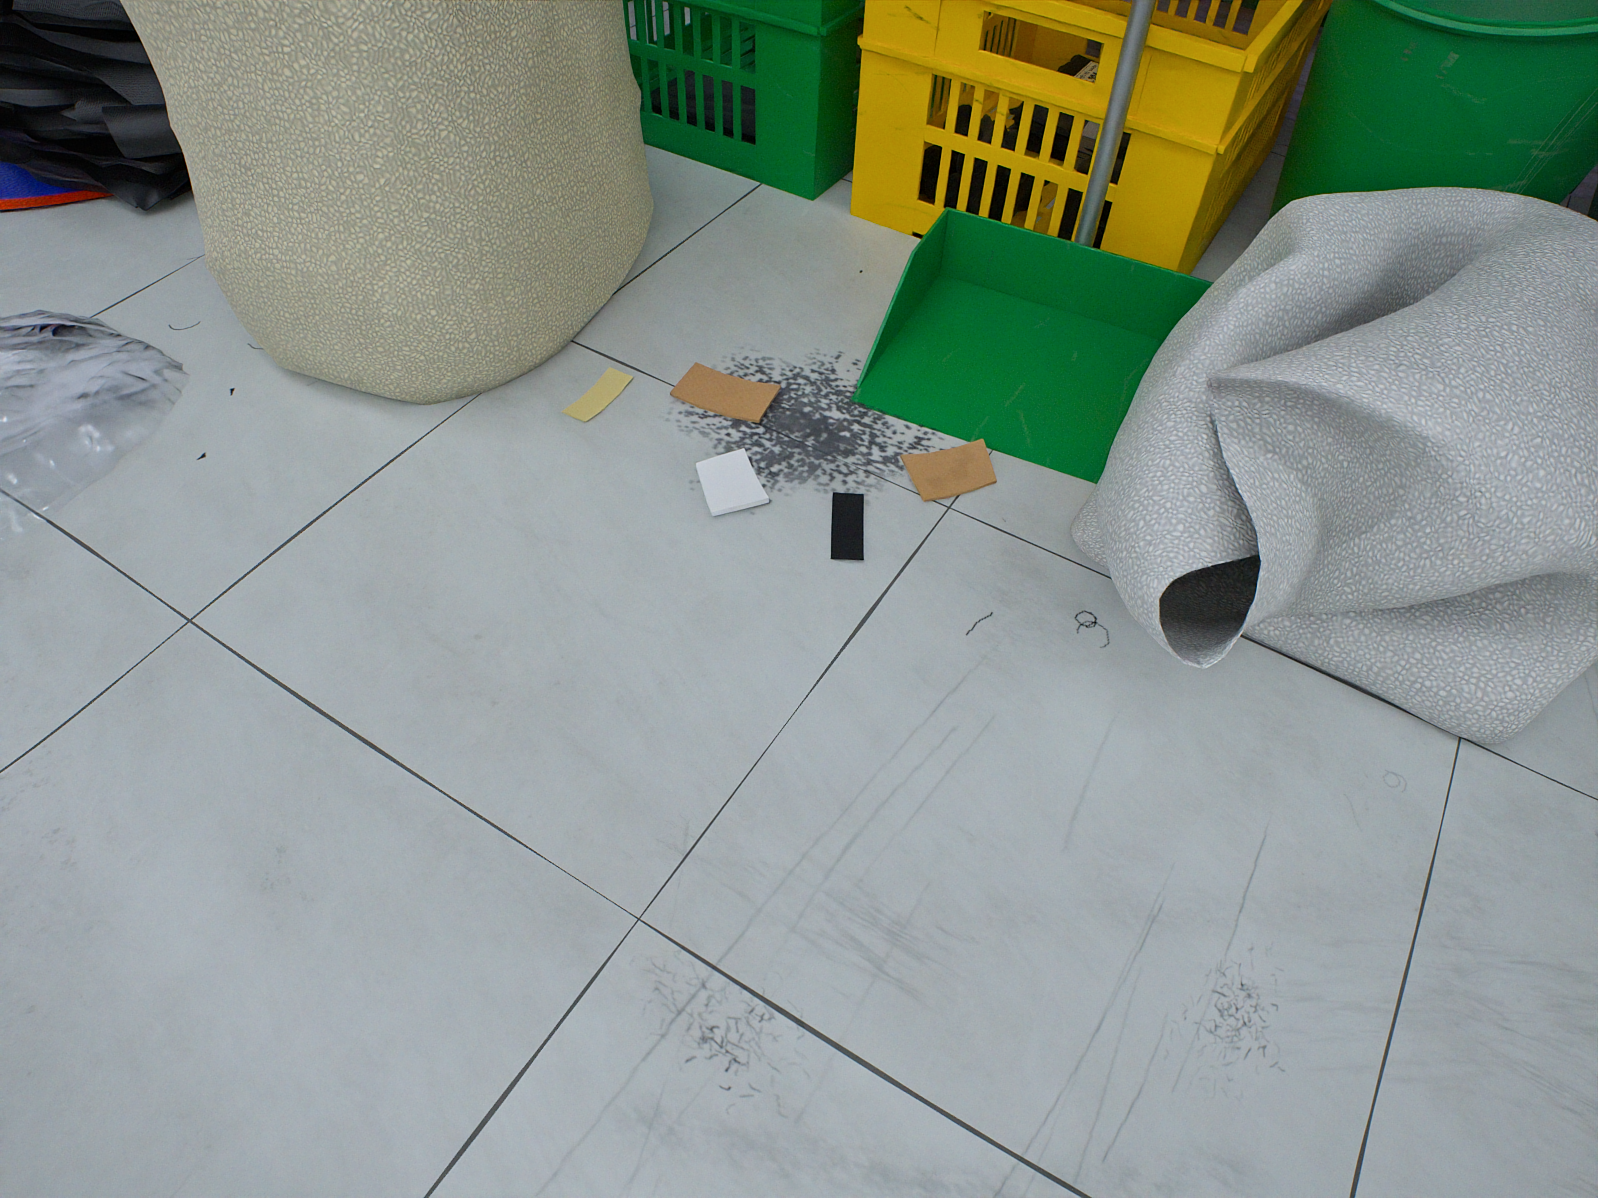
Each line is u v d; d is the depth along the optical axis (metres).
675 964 0.551
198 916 0.554
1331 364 0.534
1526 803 0.633
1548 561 0.529
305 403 0.833
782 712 0.657
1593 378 0.547
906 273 0.875
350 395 0.841
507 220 0.740
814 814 0.611
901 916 0.573
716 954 0.555
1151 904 0.583
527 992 0.538
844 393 0.867
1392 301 0.737
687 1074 0.515
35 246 0.972
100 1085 0.496
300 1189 0.470
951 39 0.867
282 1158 0.478
